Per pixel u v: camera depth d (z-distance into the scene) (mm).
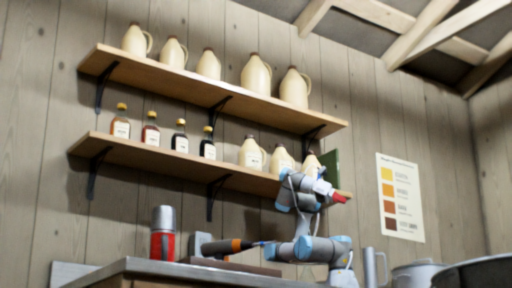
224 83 2822
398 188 3547
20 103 2501
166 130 2833
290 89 3104
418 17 3678
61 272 2374
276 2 3404
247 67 3021
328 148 3345
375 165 3503
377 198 3436
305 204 2760
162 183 2743
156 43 2941
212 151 2766
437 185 3742
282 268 2958
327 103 3439
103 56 2576
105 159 2601
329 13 3533
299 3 3441
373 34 3712
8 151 2420
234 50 3188
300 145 3244
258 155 2866
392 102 3739
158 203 2705
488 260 880
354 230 3276
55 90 2598
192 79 2747
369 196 3407
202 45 3085
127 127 2572
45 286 2349
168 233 2520
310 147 3278
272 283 2151
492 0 3342
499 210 3808
